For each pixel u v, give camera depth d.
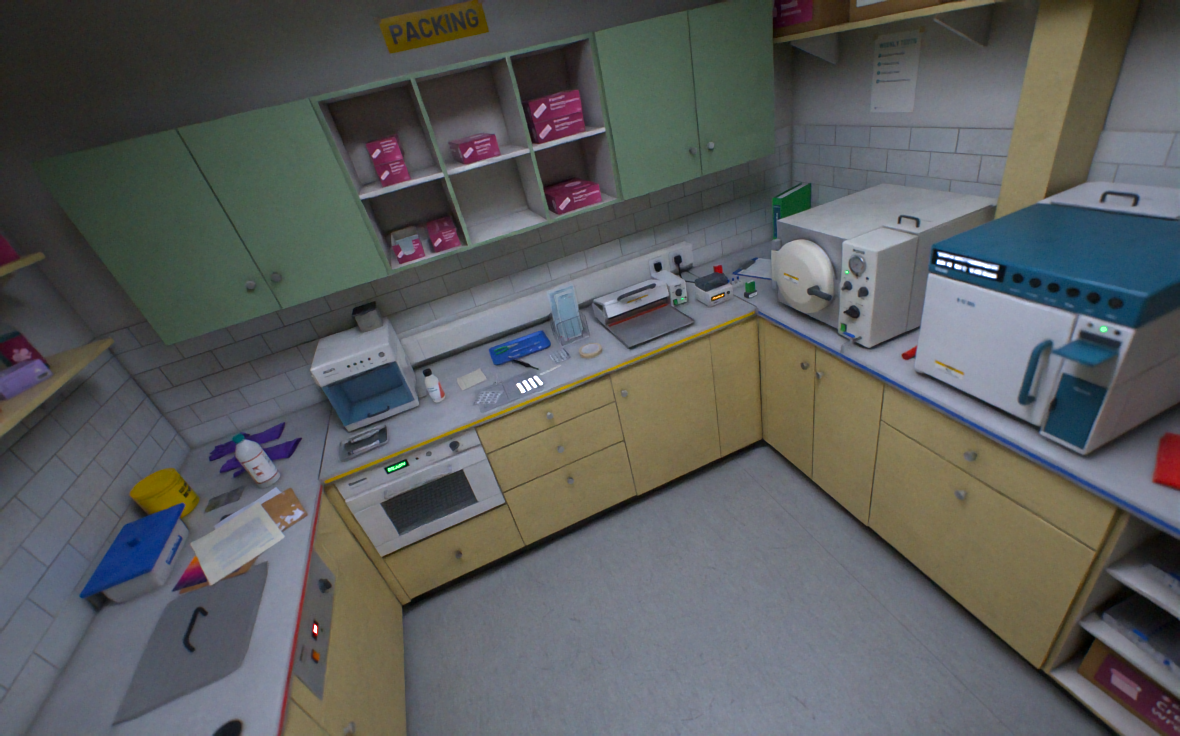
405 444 1.874
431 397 2.075
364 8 1.782
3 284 1.392
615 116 1.918
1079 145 1.463
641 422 2.272
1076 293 1.092
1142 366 1.105
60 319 1.763
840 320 1.827
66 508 1.500
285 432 2.142
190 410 2.125
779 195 2.524
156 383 2.036
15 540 1.321
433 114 1.991
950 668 1.664
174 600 1.434
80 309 1.851
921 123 1.970
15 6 1.489
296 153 1.603
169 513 1.640
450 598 2.311
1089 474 1.173
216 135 1.513
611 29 1.784
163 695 1.181
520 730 1.778
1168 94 1.328
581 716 1.775
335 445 1.971
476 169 2.134
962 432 1.465
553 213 2.095
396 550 2.091
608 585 2.196
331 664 1.431
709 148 2.089
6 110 1.571
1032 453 1.273
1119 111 1.428
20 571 1.305
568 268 2.479
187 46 1.659
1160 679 1.234
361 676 1.583
